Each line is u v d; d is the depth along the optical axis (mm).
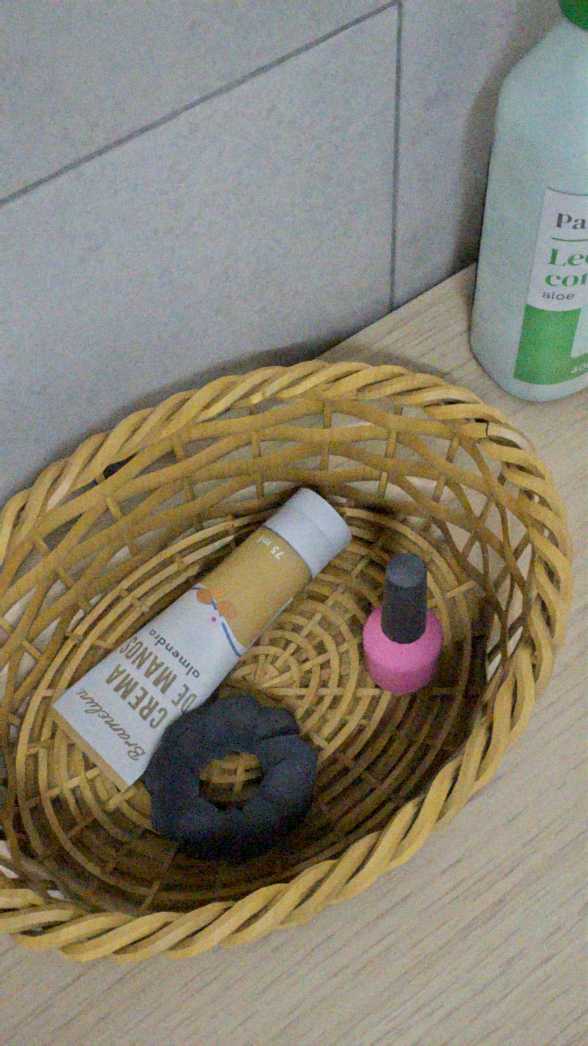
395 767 454
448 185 535
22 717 470
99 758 451
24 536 438
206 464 484
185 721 441
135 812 444
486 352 534
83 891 430
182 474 479
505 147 441
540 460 442
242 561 465
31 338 441
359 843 373
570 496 515
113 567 503
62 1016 414
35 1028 412
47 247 414
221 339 512
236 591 460
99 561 481
